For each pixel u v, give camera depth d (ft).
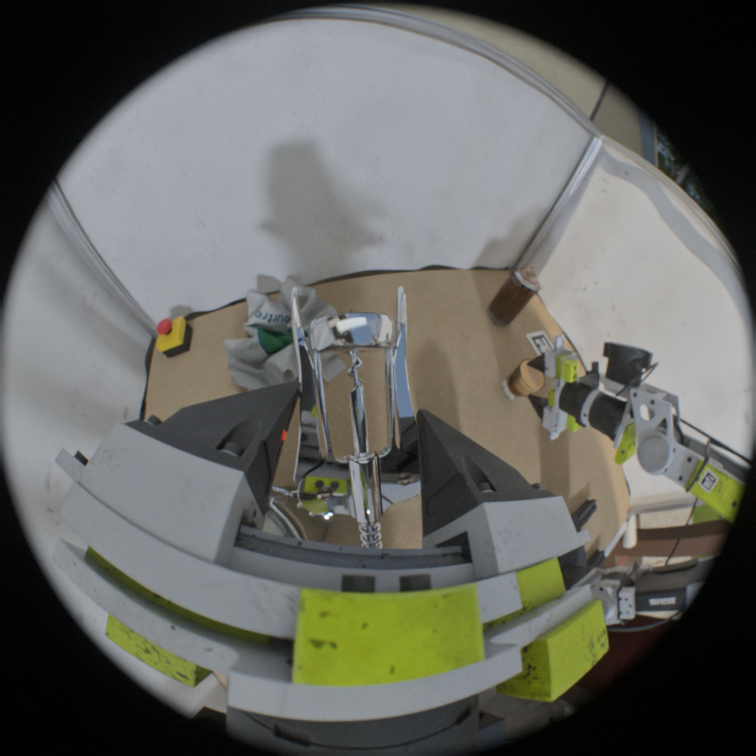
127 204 0.484
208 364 1.303
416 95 0.543
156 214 0.655
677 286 0.566
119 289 0.812
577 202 1.129
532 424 1.386
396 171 1.032
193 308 1.441
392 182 1.107
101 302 0.714
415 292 1.760
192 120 0.325
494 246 1.848
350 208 1.211
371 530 0.333
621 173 0.550
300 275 1.562
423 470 0.304
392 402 0.327
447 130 0.760
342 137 0.737
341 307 1.605
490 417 1.373
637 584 0.276
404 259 1.772
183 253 0.972
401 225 1.448
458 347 1.573
